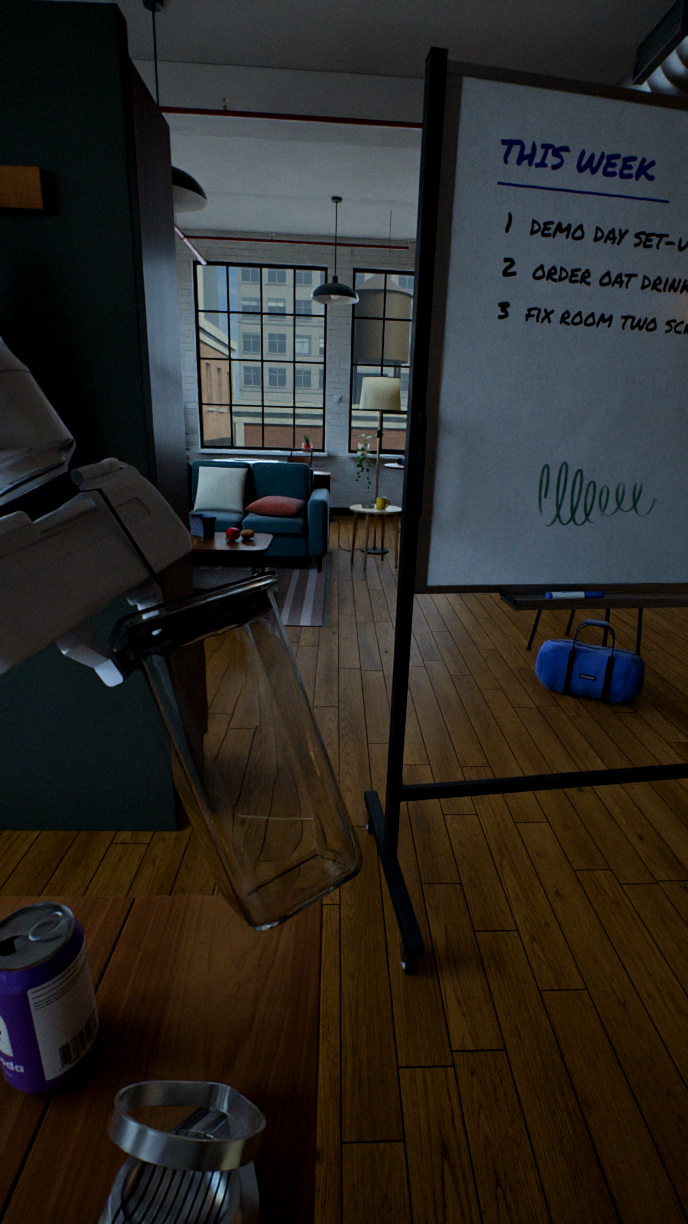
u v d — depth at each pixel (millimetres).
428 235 1071
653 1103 1090
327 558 5306
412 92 3555
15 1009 373
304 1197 359
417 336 1123
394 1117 1054
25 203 1232
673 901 1571
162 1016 466
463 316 1136
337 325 7035
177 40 3257
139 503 437
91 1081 417
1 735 1641
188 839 1739
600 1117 1065
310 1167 374
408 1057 1157
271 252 6757
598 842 1792
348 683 2821
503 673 3002
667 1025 1237
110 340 1340
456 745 2312
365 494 7689
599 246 1137
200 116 3575
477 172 1061
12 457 334
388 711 2564
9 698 1606
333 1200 935
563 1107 1079
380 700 2663
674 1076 1138
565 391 1216
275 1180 366
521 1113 1067
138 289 1324
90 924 548
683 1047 1193
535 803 1971
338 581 4583
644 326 1202
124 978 496
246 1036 454
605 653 2675
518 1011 1258
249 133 3773
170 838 1739
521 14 2945
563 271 1141
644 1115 1070
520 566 1324
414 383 1150
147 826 1758
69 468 1424
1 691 1599
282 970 510
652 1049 1187
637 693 2641
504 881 1624
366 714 2531
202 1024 461
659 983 1333
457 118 1026
